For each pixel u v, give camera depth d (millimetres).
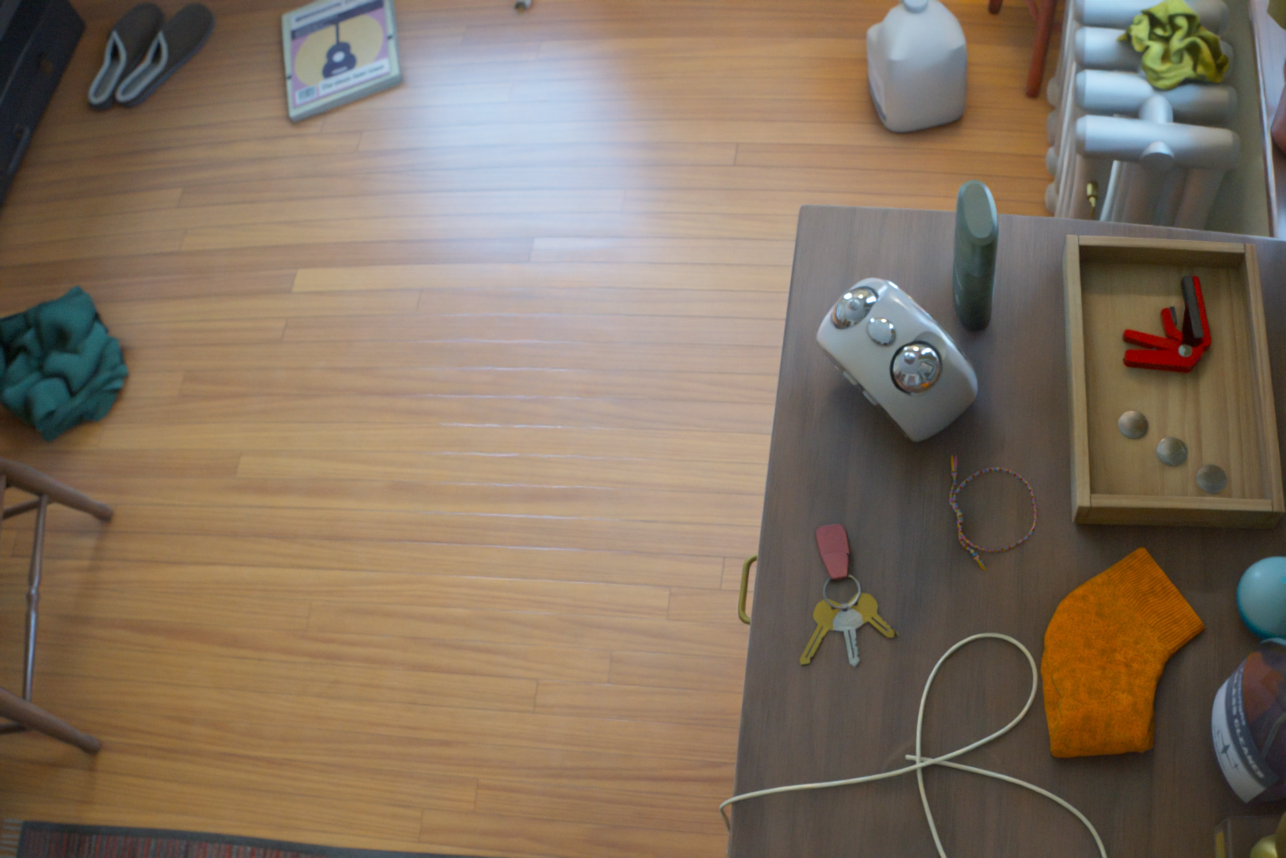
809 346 1010
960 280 959
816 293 1024
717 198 2057
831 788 914
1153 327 1000
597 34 2170
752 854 902
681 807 1783
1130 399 982
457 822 1781
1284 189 1235
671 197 2060
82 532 1922
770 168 2072
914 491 975
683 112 2111
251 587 1886
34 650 1688
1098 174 1473
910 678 935
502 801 1788
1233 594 948
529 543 1894
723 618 1856
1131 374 988
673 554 1885
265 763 1808
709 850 1766
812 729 926
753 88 2122
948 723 926
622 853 1766
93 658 1860
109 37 2165
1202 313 990
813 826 907
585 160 2088
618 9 2187
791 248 2026
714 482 1915
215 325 2022
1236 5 1619
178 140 2147
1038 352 1006
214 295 2040
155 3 2265
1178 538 961
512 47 2169
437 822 1781
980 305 971
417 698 1832
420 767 1804
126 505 1933
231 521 1918
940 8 1894
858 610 947
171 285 2051
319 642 1859
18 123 2111
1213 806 906
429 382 1975
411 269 2037
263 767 1807
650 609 1862
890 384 899
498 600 1871
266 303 2030
